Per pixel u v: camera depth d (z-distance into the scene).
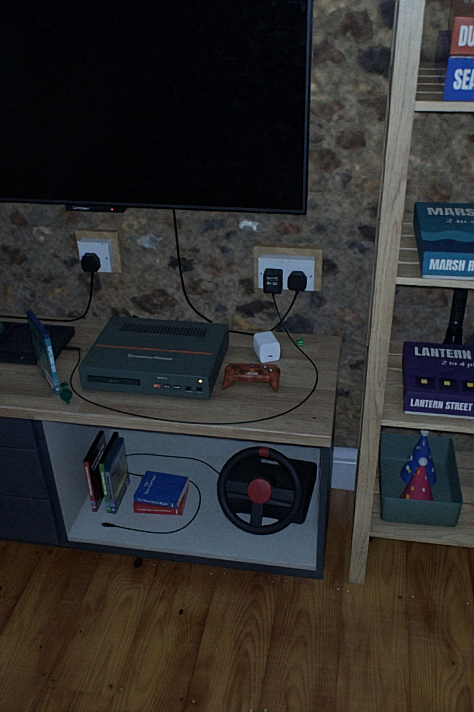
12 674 1.711
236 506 1.980
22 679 1.700
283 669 1.705
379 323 1.476
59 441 1.851
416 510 1.789
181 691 1.664
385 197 1.331
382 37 1.553
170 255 1.930
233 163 1.611
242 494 1.966
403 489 1.926
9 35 1.545
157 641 1.778
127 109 1.587
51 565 1.992
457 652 1.733
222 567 1.971
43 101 1.611
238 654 1.742
